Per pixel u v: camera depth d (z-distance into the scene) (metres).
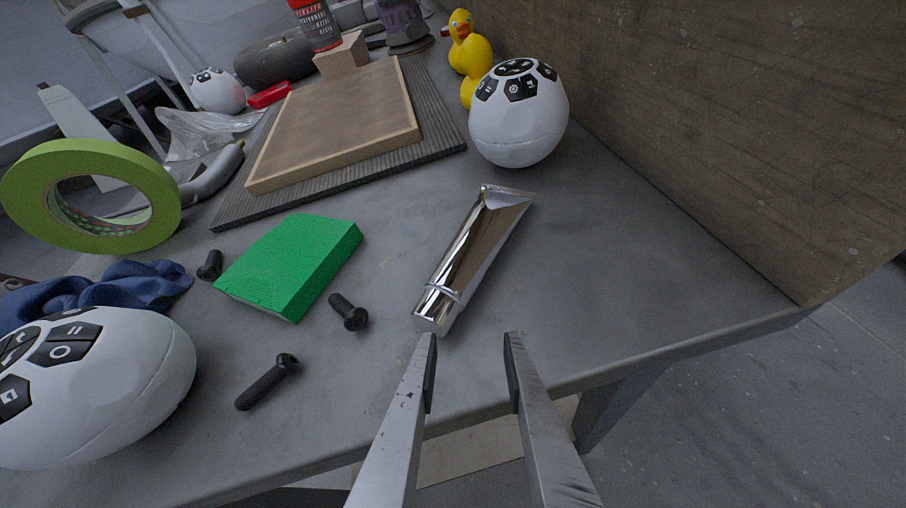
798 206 0.156
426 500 0.880
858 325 0.915
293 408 0.204
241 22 1.934
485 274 0.239
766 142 0.161
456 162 0.354
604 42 0.259
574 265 0.226
